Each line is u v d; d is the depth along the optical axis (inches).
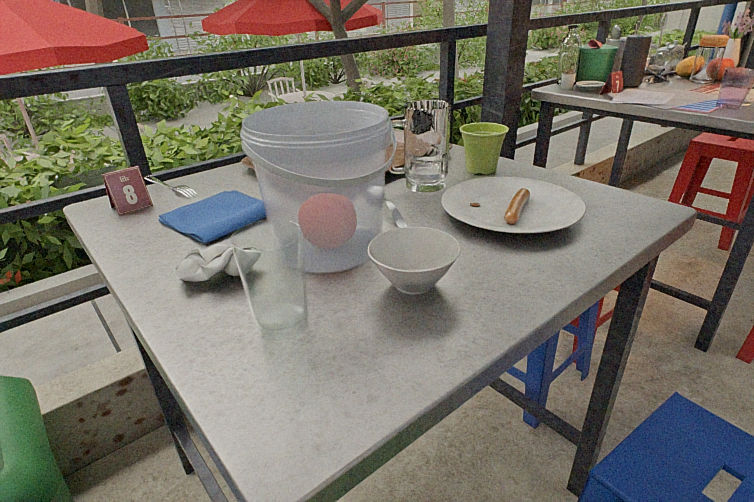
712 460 27.75
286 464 14.98
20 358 64.88
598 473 27.27
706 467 27.37
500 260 25.58
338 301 22.73
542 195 32.26
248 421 16.54
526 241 27.36
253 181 37.62
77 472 48.74
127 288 24.38
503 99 64.03
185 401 17.49
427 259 24.42
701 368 58.66
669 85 65.40
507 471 47.18
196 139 107.29
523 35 61.55
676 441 28.97
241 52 45.63
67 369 62.63
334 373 18.47
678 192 86.30
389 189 35.14
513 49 61.29
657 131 119.31
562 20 76.76
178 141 94.12
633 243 26.73
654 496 25.94
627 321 34.13
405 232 24.64
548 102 65.92
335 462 14.99
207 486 39.39
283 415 16.72
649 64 75.79
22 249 80.61
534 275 24.16
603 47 64.03
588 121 94.49
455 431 51.62
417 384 17.81
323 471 14.72
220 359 19.40
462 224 29.59
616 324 34.91
